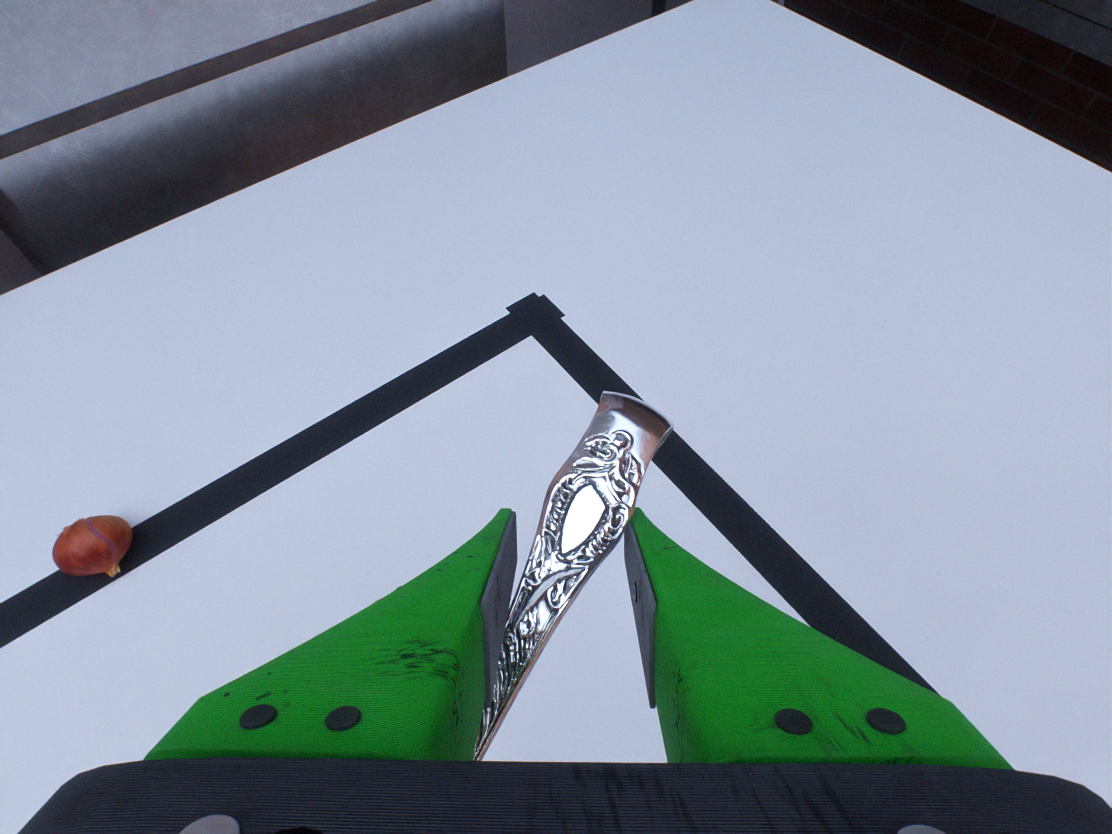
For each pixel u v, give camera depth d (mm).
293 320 543
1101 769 353
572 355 520
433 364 516
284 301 556
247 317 546
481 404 495
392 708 85
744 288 561
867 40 1882
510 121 703
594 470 168
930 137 685
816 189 636
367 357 521
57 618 404
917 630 398
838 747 75
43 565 424
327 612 406
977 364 514
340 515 444
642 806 60
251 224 612
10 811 345
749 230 603
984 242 593
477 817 59
